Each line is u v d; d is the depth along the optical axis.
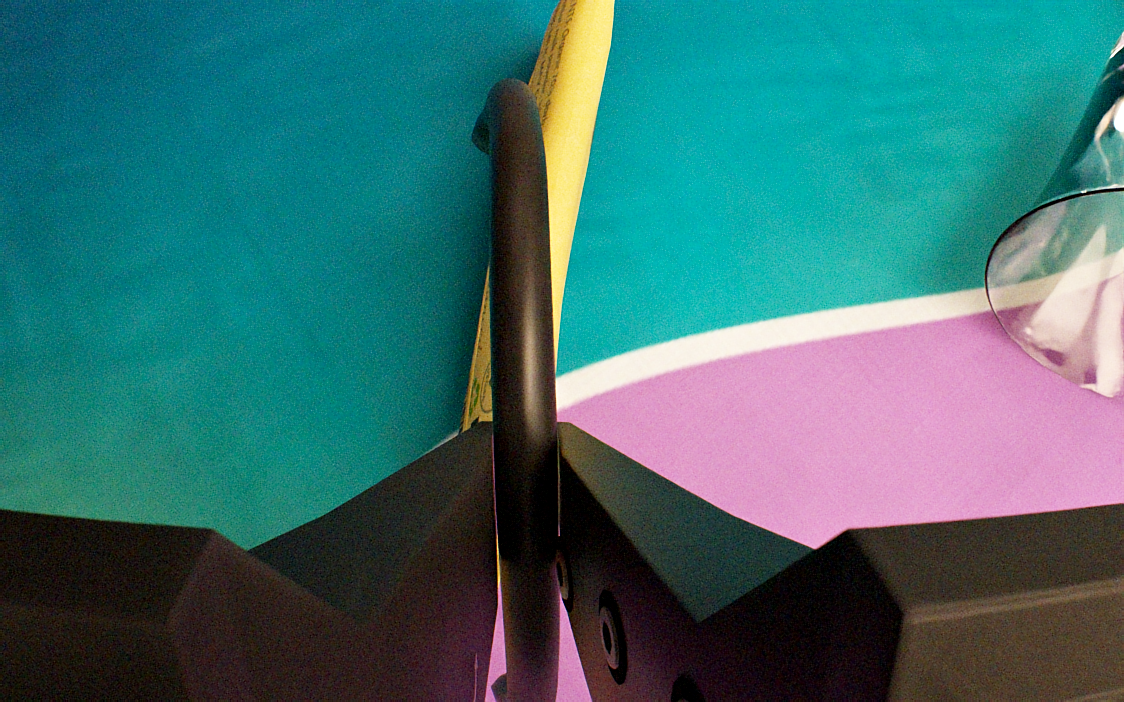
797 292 0.263
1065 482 0.276
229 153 0.214
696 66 0.274
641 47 0.270
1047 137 0.317
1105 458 0.284
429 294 0.225
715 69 0.276
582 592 0.083
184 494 0.186
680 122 0.266
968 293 0.284
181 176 0.207
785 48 0.288
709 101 0.272
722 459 0.240
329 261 0.218
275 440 0.200
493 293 0.094
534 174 0.101
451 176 0.237
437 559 0.064
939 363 0.272
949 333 0.277
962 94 0.308
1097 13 0.350
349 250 0.221
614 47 0.266
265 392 0.202
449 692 0.066
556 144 0.186
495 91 0.121
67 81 0.199
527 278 0.094
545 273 0.096
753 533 0.069
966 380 0.274
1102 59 0.342
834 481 0.250
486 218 0.237
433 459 0.082
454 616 0.069
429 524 0.064
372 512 0.065
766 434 0.247
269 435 0.199
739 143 0.271
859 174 0.283
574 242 0.244
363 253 0.222
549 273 0.097
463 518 0.074
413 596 0.056
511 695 0.110
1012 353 0.283
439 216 0.232
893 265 0.277
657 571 0.059
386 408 0.213
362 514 0.064
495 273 0.095
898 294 0.275
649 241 0.252
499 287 0.094
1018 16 0.332
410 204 0.230
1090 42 0.342
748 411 0.247
